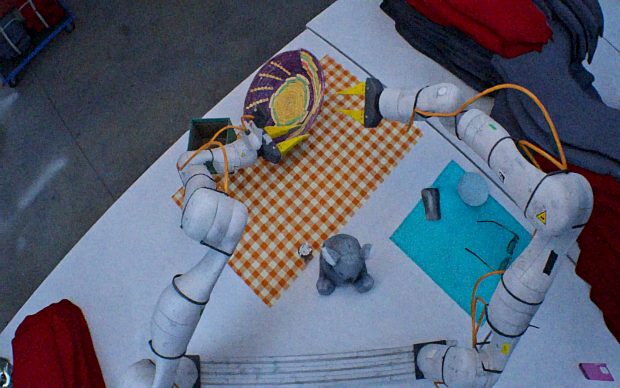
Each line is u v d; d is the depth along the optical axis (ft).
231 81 7.847
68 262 3.632
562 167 1.657
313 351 3.408
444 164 4.037
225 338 3.435
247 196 3.896
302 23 8.398
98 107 7.670
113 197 6.982
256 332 3.460
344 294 3.586
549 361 3.324
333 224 3.808
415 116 2.577
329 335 3.458
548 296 3.553
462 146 4.113
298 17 8.462
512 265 2.001
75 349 2.957
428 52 4.406
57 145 7.367
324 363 3.281
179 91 7.773
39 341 2.663
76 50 8.259
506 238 3.764
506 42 3.206
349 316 3.518
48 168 7.185
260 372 3.263
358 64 4.465
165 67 7.994
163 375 2.161
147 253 3.689
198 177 2.467
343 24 4.670
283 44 8.181
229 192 3.909
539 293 1.830
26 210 6.863
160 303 2.119
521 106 3.578
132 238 3.737
